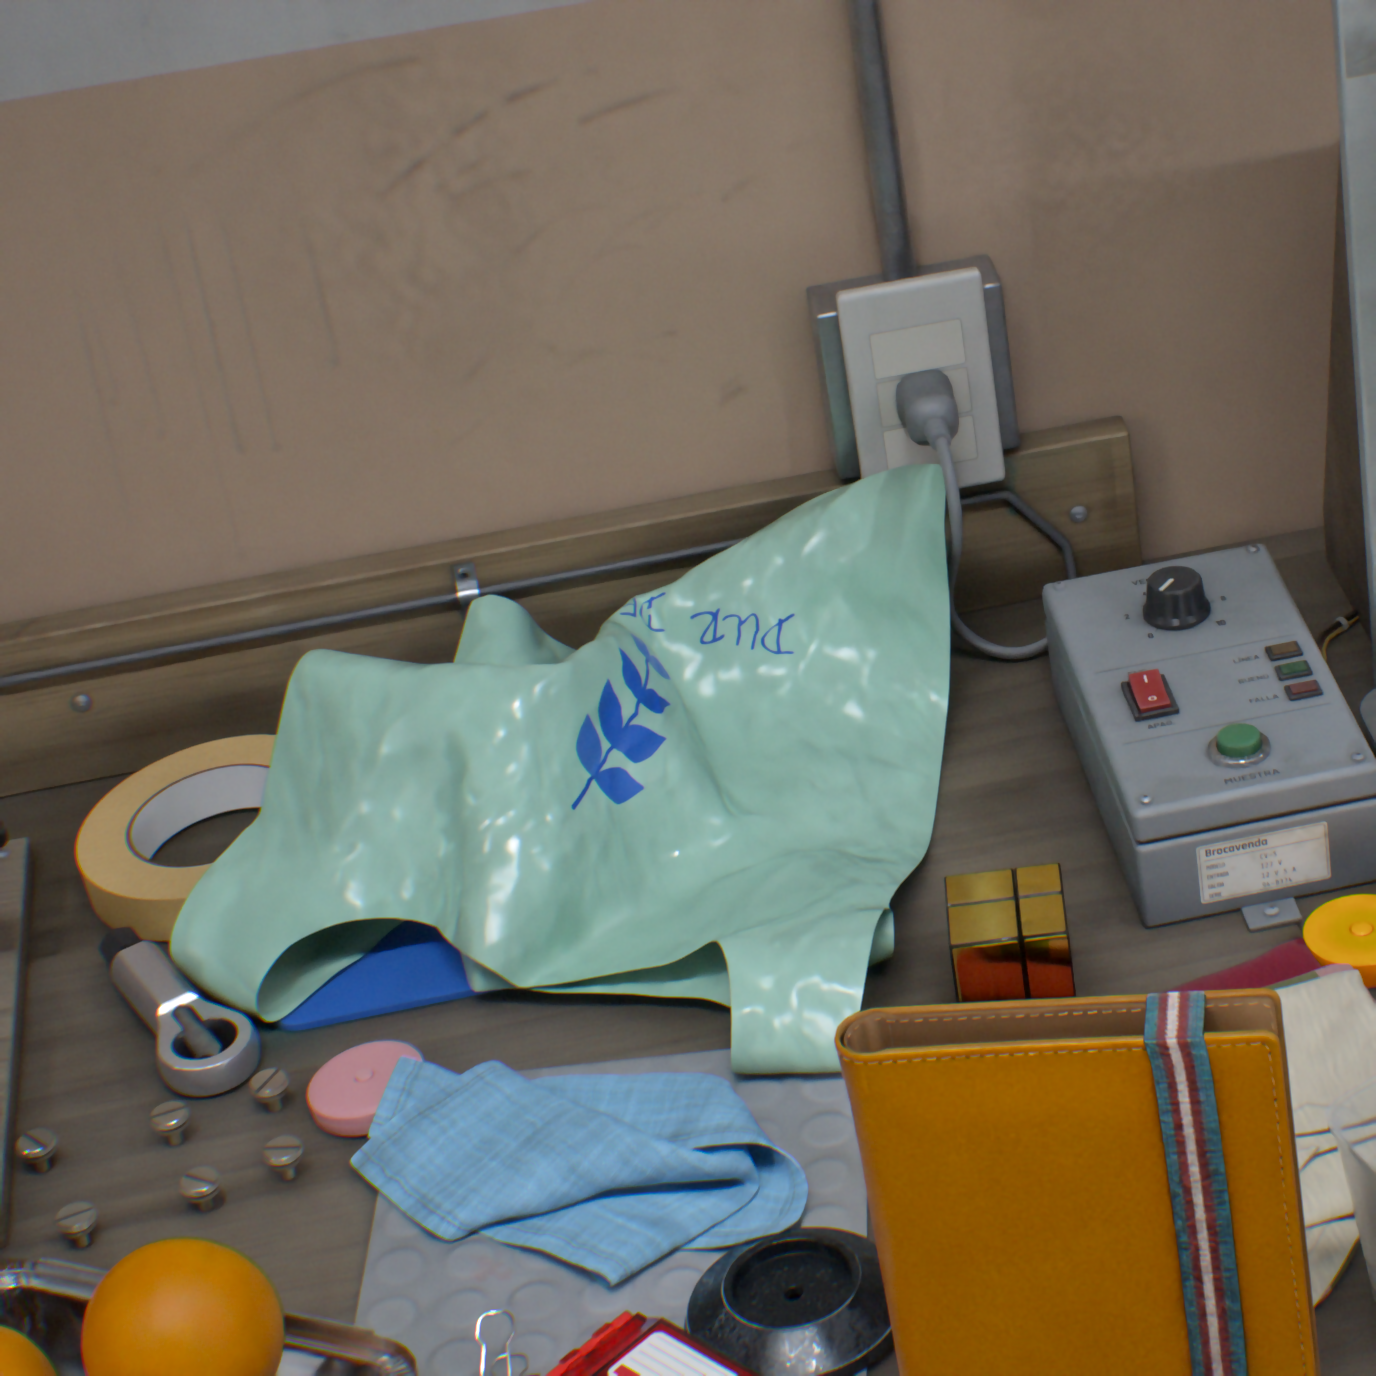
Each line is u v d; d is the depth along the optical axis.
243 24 1.622
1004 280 1.759
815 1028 1.493
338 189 1.669
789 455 1.782
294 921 1.569
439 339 1.715
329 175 1.665
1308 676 1.616
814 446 1.782
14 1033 1.568
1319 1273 1.367
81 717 1.741
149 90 1.629
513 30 1.649
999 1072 1.217
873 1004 1.545
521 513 1.768
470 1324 1.394
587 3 1.649
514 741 1.578
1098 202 1.748
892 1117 1.230
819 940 1.512
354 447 1.733
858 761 1.686
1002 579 1.805
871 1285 1.370
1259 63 1.730
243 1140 1.510
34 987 1.618
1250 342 1.802
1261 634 1.650
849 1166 1.452
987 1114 1.225
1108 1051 1.210
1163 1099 1.216
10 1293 1.383
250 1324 1.293
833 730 1.702
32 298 1.665
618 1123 1.440
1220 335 1.797
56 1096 1.548
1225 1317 1.264
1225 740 1.564
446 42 1.645
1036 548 1.800
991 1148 1.232
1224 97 1.735
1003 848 1.634
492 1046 1.547
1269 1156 1.228
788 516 1.729
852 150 1.710
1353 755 1.557
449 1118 1.485
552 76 1.663
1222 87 1.732
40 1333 1.386
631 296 1.724
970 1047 1.214
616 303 1.724
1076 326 1.779
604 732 1.611
